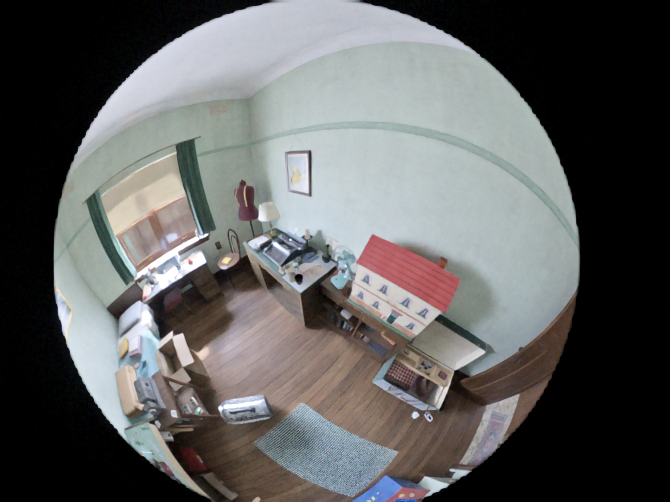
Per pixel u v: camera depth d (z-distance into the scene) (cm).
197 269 163.3
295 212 183.4
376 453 51.9
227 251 240.1
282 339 169.3
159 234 140.6
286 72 69.9
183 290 194.3
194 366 102.7
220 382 114.3
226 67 38.7
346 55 36.0
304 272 150.1
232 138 149.9
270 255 172.0
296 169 143.4
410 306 85.9
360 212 121.2
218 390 105.6
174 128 78.9
